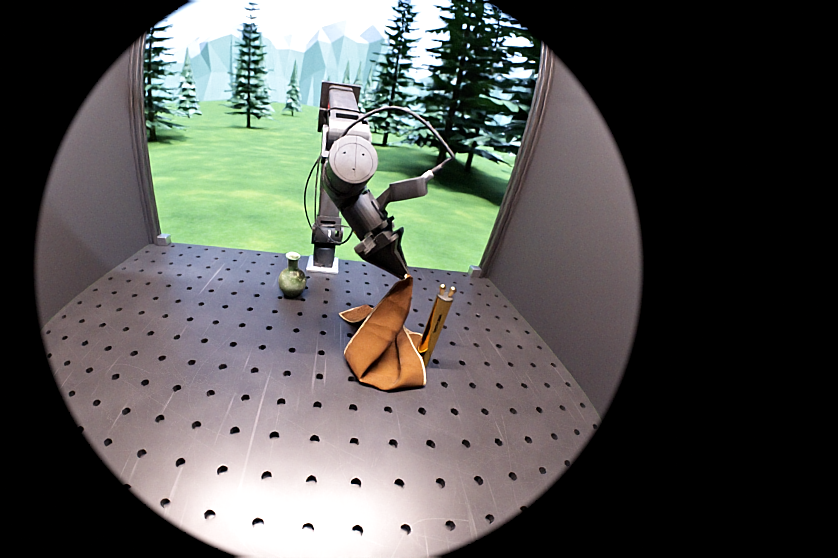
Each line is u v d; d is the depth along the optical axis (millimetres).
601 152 420
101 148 521
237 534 222
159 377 376
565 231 520
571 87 476
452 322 585
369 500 270
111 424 295
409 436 344
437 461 315
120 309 499
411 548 224
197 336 463
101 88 464
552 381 447
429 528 244
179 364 403
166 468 267
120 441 279
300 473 289
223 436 316
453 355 493
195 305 538
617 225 391
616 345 369
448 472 303
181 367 399
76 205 478
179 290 576
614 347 373
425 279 752
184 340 450
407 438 342
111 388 342
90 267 539
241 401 364
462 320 595
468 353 501
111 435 282
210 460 287
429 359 453
